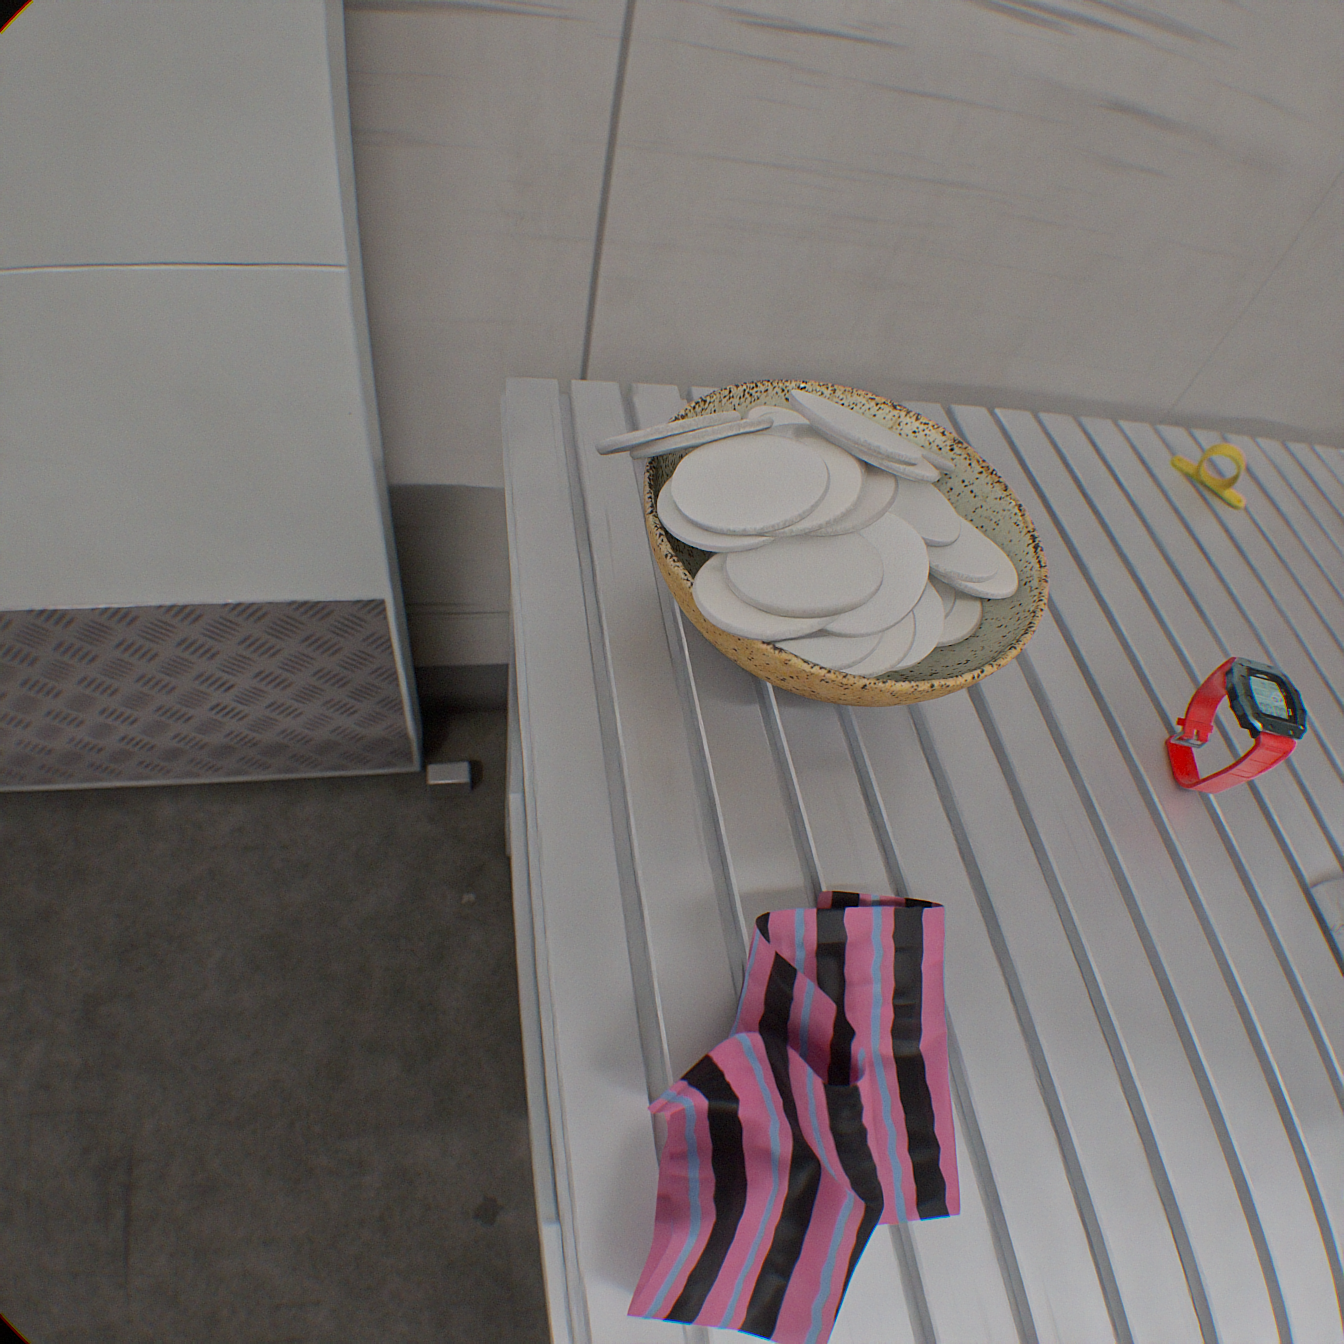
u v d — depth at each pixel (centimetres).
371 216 63.5
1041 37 59.3
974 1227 31.0
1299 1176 34.1
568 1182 30.0
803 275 75.3
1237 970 40.1
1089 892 41.1
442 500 90.9
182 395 61.6
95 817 106.3
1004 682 48.4
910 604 35.7
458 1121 95.2
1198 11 57.8
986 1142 33.1
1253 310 86.3
